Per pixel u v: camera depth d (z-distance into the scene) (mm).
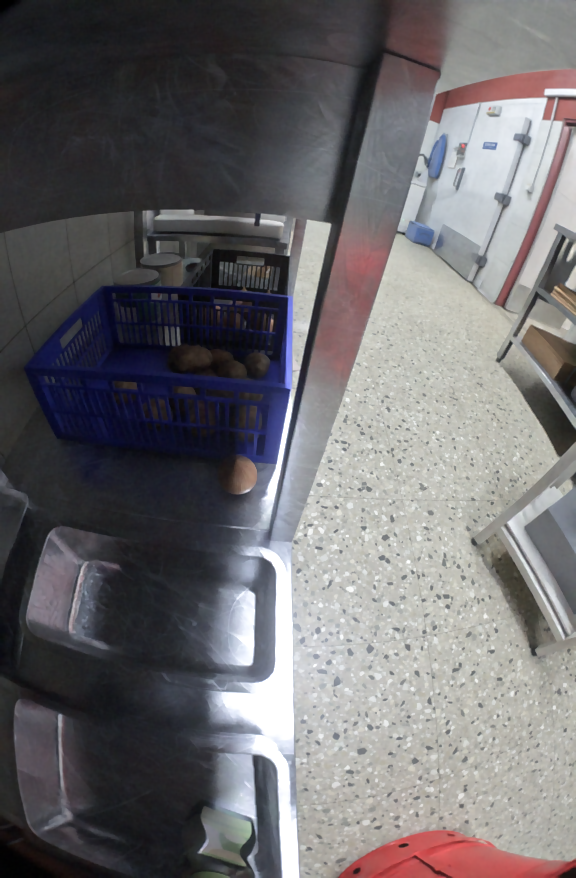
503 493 986
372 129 132
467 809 277
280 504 436
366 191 164
